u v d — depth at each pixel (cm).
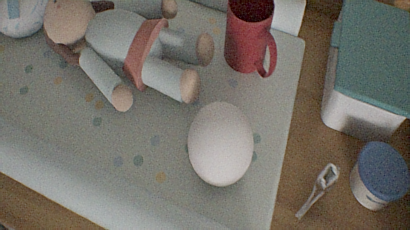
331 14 65.4
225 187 45.3
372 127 48.7
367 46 50.2
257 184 45.6
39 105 51.6
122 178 42.9
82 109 51.3
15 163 42.7
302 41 59.5
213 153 39.7
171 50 51.4
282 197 47.0
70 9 50.8
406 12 54.3
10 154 43.0
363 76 47.1
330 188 45.1
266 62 56.8
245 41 50.0
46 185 41.8
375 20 53.1
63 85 53.6
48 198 46.3
